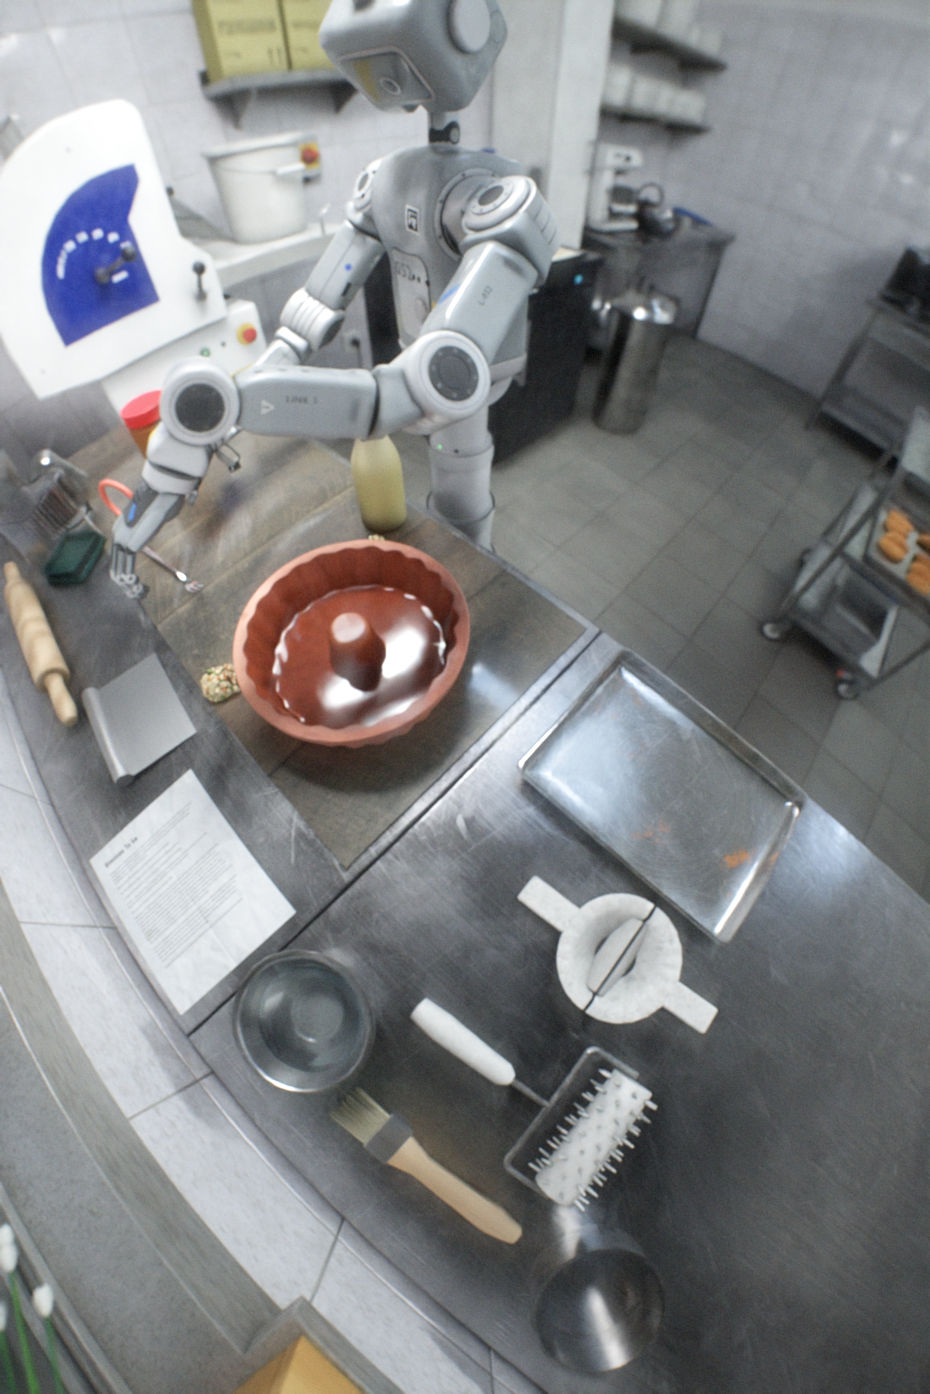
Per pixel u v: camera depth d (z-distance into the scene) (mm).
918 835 1207
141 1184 203
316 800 476
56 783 477
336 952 409
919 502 2061
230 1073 348
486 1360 231
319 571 554
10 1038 221
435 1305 266
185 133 805
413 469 1961
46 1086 210
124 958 405
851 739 1376
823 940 401
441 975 402
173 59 650
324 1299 213
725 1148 312
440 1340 231
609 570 1693
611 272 2575
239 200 843
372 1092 348
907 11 868
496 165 353
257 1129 345
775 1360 206
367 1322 213
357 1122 329
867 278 1819
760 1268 251
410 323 559
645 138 1830
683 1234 275
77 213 530
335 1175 309
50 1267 153
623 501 1881
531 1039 373
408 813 475
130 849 445
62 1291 146
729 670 1501
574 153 1349
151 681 541
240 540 650
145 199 592
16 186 437
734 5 1206
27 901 333
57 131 420
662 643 1547
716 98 1606
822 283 2018
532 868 449
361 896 435
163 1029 366
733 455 2102
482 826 469
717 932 411
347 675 521
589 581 1666
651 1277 250
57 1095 210
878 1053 338
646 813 472
